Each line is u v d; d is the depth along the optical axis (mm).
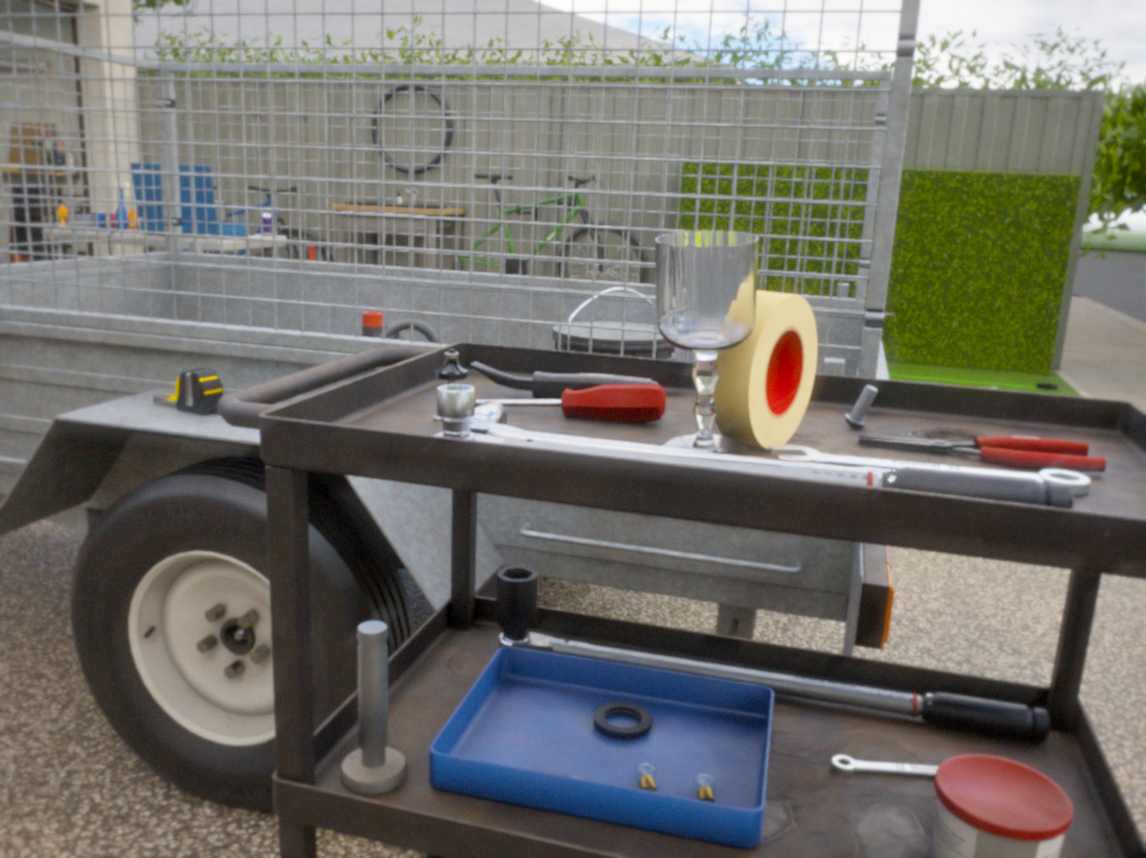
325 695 1518
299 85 7568
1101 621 2558
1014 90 6221
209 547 1531
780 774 925
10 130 8202
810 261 6528
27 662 2106
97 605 1603
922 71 6812
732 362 798
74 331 1733
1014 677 2234
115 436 1725
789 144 6678
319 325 3002
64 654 2148
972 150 6375
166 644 1663
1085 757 967
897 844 831
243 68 2883
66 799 1656
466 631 1192
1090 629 991
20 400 1835
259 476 1547
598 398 920
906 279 6386
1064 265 6111
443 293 2865
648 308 2707
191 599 1631
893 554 2980
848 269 6464
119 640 1622
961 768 817
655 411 911
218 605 1618
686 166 6611
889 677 1087
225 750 1616
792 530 654
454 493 1157
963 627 2487
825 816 865
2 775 1713
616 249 7162
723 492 661
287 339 1619
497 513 1611
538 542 1602
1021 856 746
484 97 7188
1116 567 602
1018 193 6091
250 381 1686
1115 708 2113
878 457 843
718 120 6771
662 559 1549
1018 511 611
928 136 6421
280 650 800
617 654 1104
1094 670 2284
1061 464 814
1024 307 6228
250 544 1490
